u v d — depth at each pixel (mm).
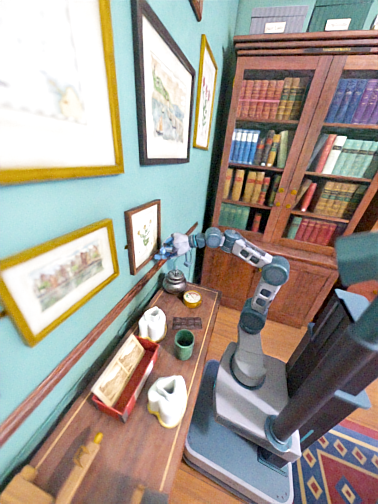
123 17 405
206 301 905
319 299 1508
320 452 1012
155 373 591
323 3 937
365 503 871
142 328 665
